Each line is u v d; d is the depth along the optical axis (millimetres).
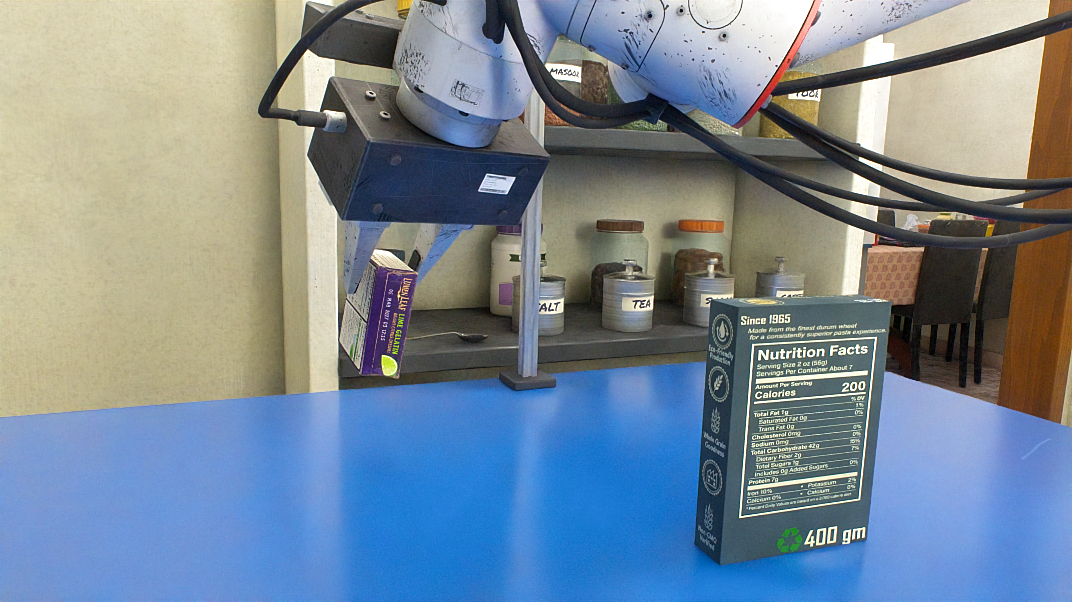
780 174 457
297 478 700
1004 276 4368
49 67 1144
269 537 586
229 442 787
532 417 896
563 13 382
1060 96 2152
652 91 435
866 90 1343
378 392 980
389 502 654
